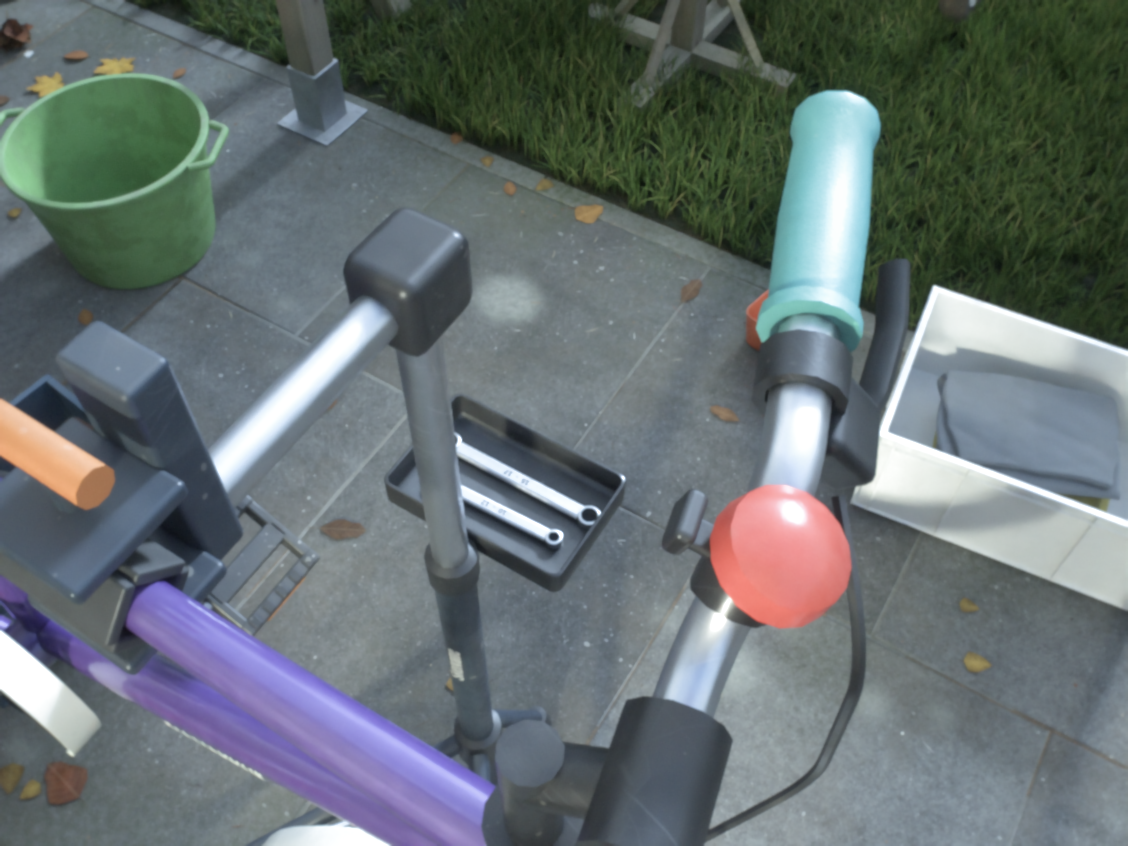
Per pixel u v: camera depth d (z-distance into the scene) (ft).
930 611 5.787
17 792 5.178
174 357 6.813
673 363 6.802
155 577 1.712
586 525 3.384
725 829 1.619
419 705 5.466
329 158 7.947
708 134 7.864
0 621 2.567
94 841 5.046
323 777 1.835
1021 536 5.712
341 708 1.585
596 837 1.045
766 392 1.262
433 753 1.556
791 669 5.591
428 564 3.249
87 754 5.297
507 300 7.111
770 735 5.382
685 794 1.064
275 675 1.613
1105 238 7.294
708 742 1.101
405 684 5.533
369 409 6.575
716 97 8.114
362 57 8.471
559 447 3.482
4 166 6.566
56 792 5.171
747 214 7.355
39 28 8.946
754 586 1.047
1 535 1.641
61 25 8.960
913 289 6.938
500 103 8.260
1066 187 7.650
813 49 8.384
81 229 6.568
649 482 6.274
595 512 3.422
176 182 6.612
